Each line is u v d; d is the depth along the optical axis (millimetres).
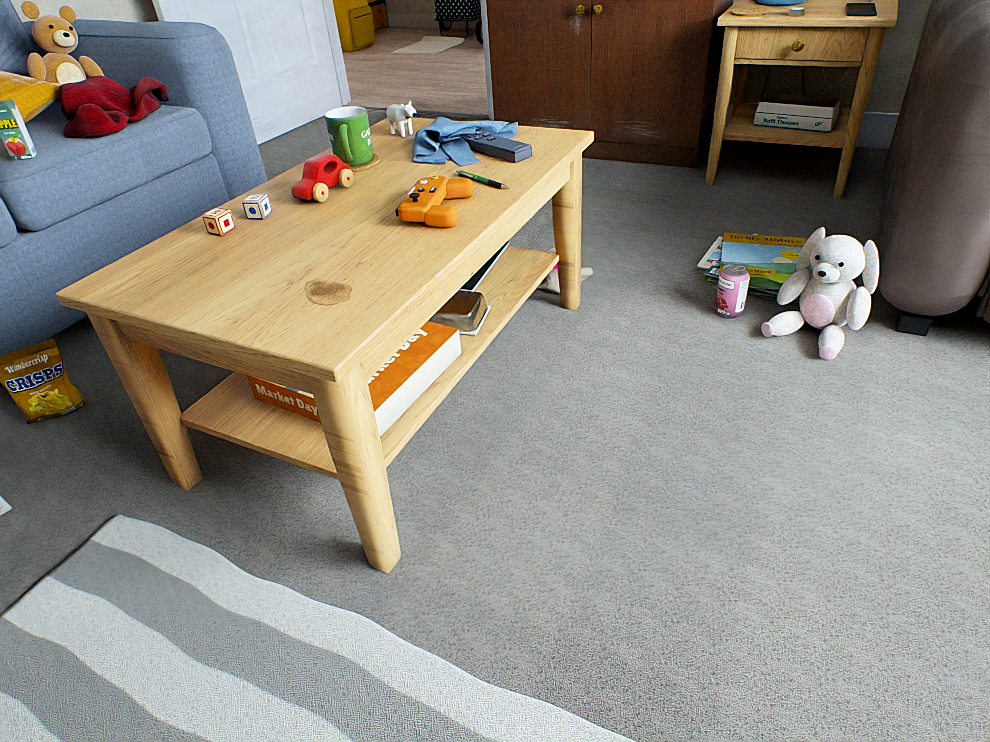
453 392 1384
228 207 1191
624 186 2213
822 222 1893
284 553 1076
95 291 963
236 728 846
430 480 1184
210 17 2531
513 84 2417
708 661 879
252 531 1118
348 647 923
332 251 1013
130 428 1366
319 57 3061
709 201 2066
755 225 1908
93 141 1545
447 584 1006
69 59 1810
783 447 1186
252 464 1252
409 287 904
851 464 1142
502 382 1399
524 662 897
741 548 1019
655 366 1406
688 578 984
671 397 1320
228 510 1161
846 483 1109
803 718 813
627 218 2009
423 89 3468
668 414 1280
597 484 1147
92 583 1047
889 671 851
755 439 1208
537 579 1001
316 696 873
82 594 1032
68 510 1189
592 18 2167
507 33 2322
